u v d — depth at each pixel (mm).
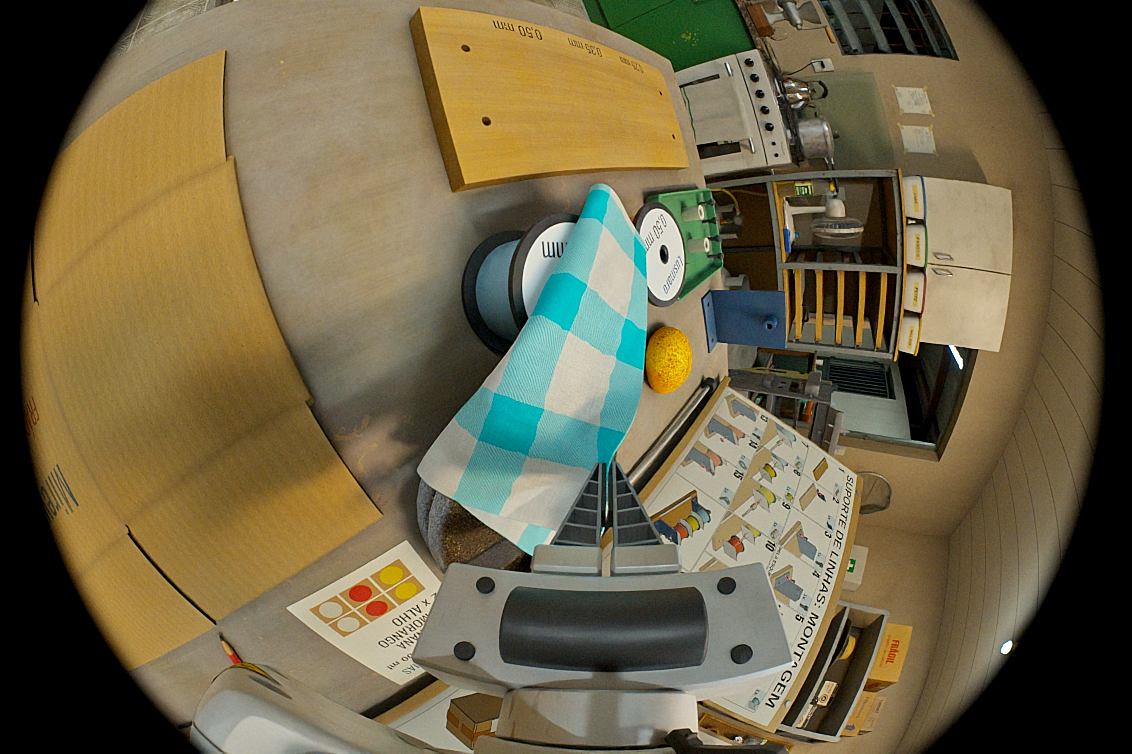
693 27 918
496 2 159
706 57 983
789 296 1375
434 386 182
